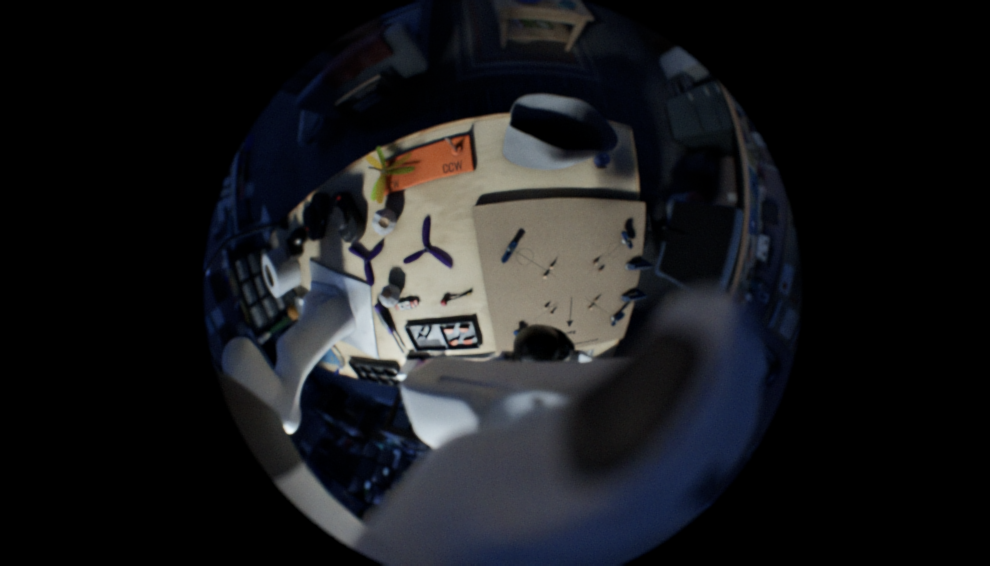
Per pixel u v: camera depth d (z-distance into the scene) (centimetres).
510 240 30.0
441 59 49.9
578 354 16.0
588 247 30.3
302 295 37.1
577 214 27.8
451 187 27.5
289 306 37.0
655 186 92.0
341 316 34.3
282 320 35.4
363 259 31.3
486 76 62.2
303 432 132.3
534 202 27.2
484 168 26.2
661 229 66.7
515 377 11.4
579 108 13.8
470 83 64.9
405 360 46.2
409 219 29.7
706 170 56.8
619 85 55.2
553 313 36.4
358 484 88.8
